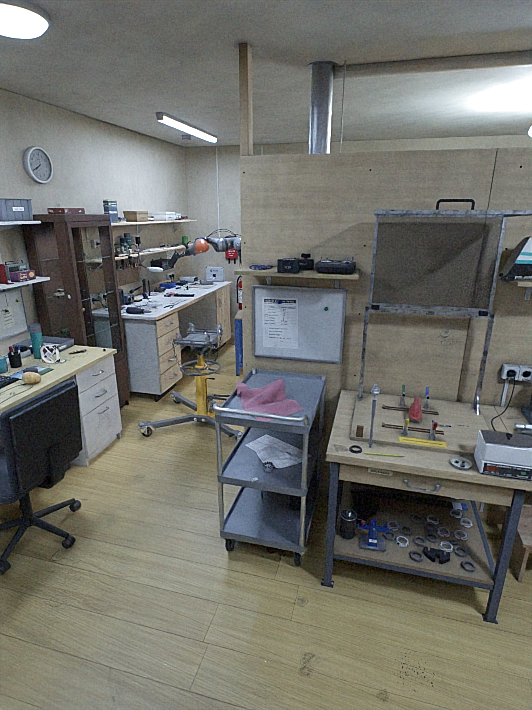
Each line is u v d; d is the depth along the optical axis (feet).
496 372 7.175
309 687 5.271
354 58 7.334
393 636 5.905
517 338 6.924
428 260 6.604
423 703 5.103
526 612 6.263
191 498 8.722
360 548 6.496
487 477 5.363
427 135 14.801
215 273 17.716
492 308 6.882
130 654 5.657
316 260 7.379
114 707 5.054
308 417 6.464
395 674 5.421
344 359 7.804
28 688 5.252
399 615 6.212
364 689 5.250
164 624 6.068
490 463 5.322
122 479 9.332
